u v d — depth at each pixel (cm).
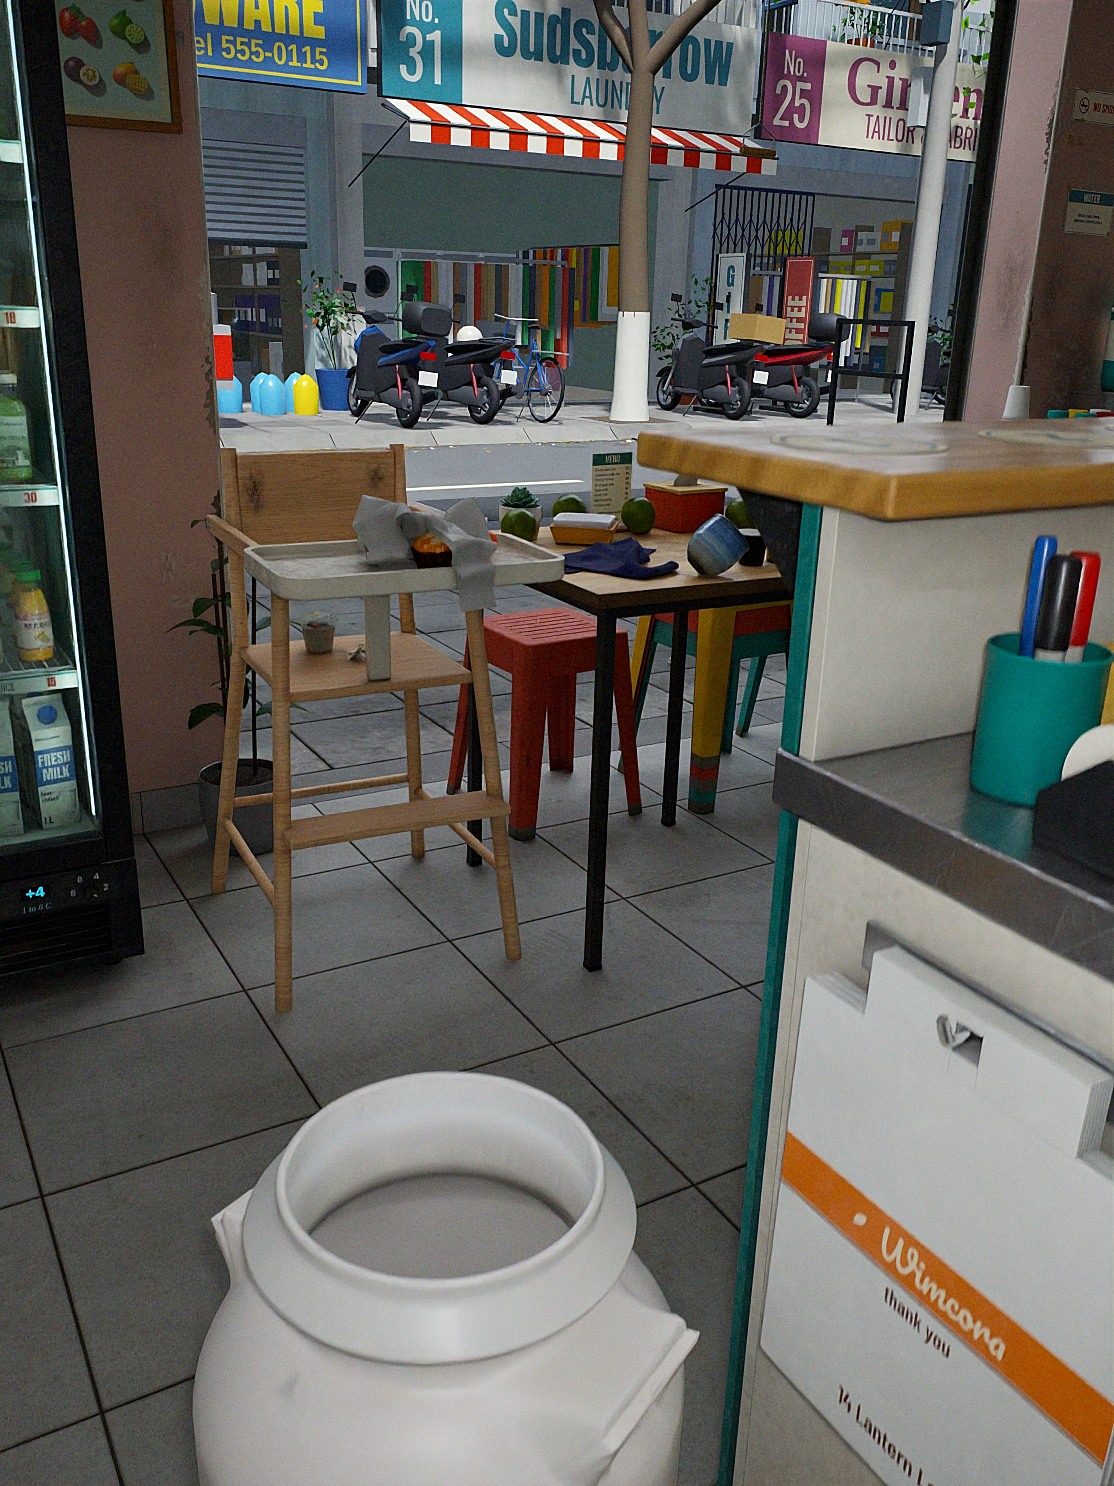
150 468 261.4
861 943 74.7
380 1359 70.9
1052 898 61.9
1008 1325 64.7
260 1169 176.1
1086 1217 59.6
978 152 381.6
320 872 267.8
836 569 72.6
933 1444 70.7
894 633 76.6
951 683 80.6
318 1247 74.2
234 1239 87.7
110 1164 176.3
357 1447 73.2
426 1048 205.8
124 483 259.7
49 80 175.5
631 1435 78.0
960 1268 67.2
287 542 233.5
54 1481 129.1
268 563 186.0
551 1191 89.9
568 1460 73.4
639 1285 86.3
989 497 70.6
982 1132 64.7
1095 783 61.5
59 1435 134.3
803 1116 77.4
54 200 180.2
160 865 268.6
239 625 231.7
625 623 484.5
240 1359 79.5
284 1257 75.8
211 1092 192.8
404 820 214.5
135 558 265.5
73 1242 161.7
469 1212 102.9
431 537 189.9
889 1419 73.7
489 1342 71.5
